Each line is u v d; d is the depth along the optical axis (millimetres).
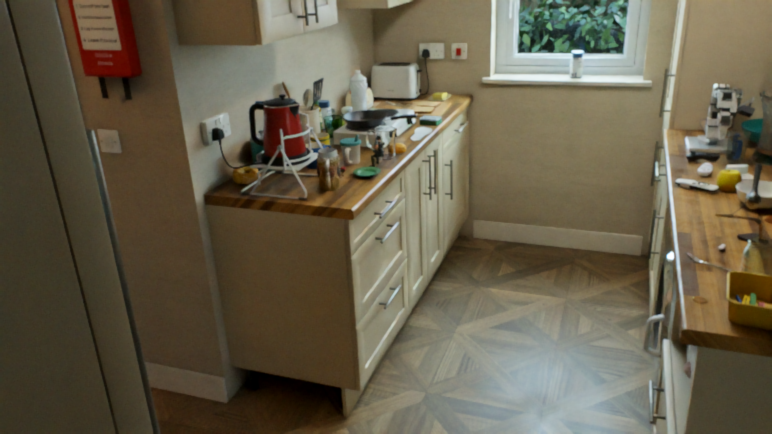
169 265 2538
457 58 3691
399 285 2733
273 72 2802
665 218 2601
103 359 240
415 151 2821
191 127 2309
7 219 195
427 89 3789
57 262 214
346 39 3481
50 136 209
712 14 2721
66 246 217
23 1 196
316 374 2556
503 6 3650
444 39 3701
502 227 3997
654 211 2642
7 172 194
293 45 2945
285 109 2293
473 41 3650
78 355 226
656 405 2161
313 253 2340
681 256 1791
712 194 2198
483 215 4027
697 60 2802
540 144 3738
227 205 2393
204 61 2344
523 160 3808
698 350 1476
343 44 3451
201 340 2634
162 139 2317
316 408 2646
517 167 3837
